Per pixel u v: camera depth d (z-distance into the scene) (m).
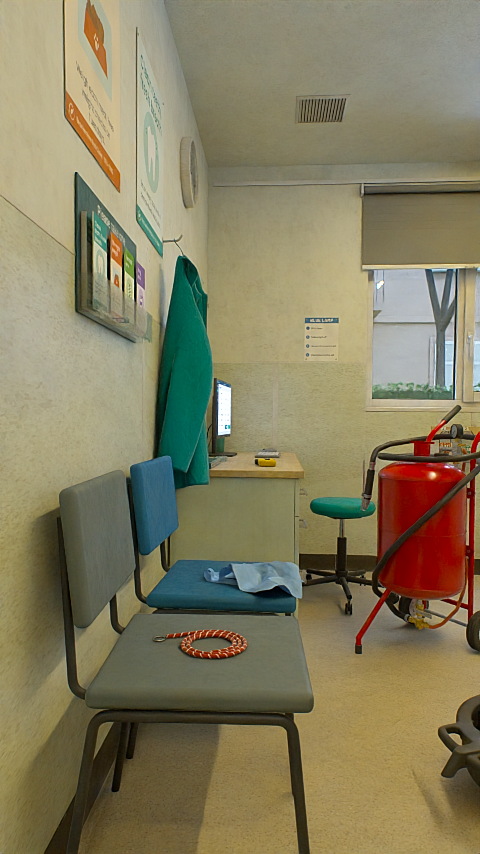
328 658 2.351
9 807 1.011
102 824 1.394
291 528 2.397
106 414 1.539
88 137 1.370
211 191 3.706
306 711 1.067
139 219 1.873
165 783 1.547
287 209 3.679
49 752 1.184
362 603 3.055
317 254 3.674
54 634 1.198
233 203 3.699
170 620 1.441
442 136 3.295
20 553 1.032
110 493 1.317
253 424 3.725
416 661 2.335
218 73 2.714
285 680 1.119
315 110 3.009
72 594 1.078
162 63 2.242
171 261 2.461
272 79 2.757
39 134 1.102
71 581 1.077
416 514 2.345
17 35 1.011
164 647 1.273
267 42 2.493
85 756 1.076
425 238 3.614
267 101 2.944
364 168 3.644
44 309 1.125
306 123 3.139
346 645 2.488
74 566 1.075
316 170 3.662
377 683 2.137
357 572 3.284
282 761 1.648
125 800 1.479
